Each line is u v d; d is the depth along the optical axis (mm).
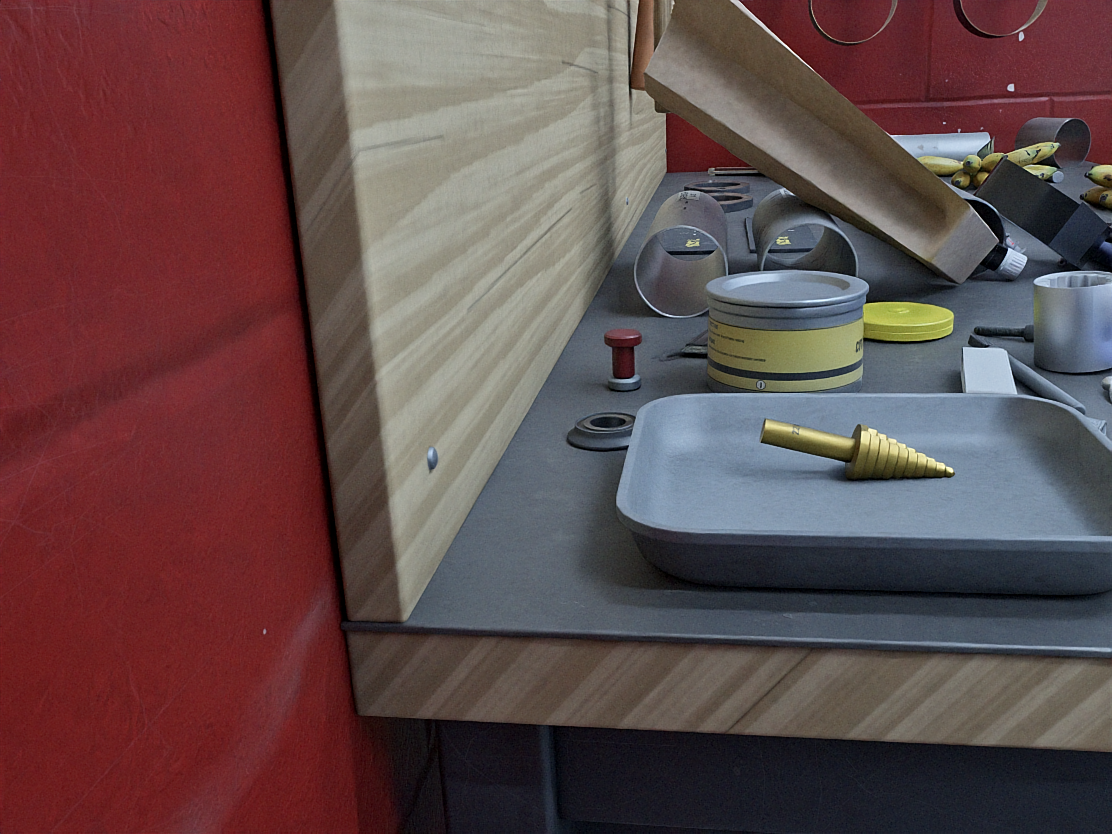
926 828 343
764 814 351
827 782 343
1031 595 312
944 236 644
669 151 1773
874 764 338
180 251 223
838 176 690
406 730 384
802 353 491
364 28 274
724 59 740
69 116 184
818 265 815
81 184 188
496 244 435
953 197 638
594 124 767
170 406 219
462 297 379
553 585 333
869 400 429
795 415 435
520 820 355
